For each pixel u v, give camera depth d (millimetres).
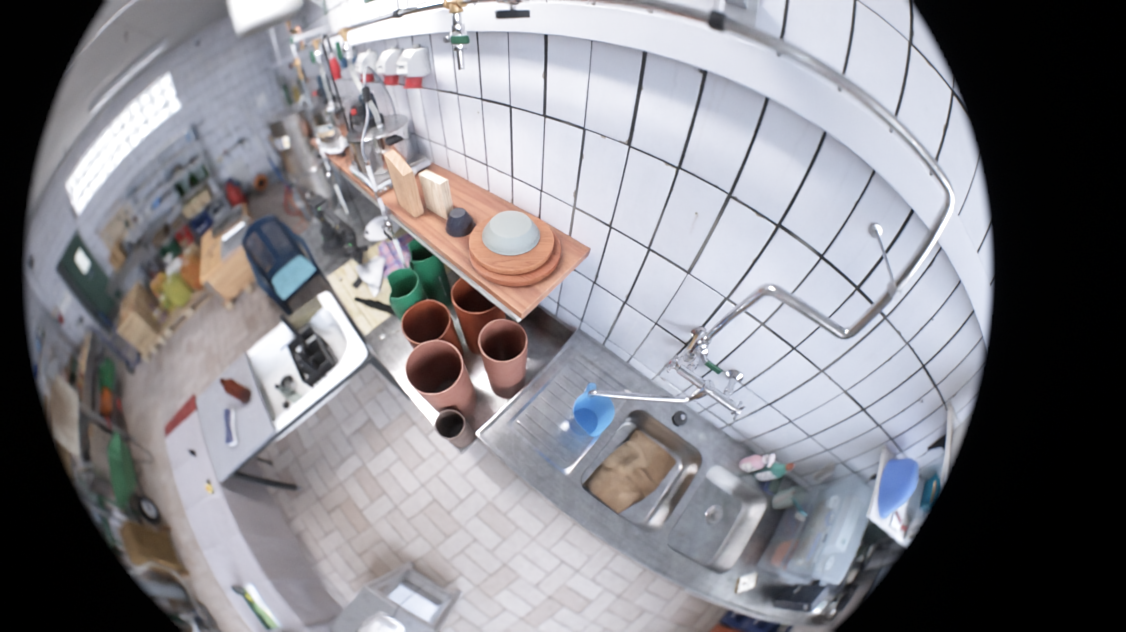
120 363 1656
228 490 822
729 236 538
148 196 2139
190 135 2529
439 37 774
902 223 178
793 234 412
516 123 810
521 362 963
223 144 3268
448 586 1095
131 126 1503
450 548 1285
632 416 1020
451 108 969
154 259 2610
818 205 339
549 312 1317
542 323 1408
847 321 354
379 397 1974
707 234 582
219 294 2283
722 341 693
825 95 205
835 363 405
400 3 762
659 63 435
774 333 544
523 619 925
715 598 394
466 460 1692
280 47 2323
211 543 505
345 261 1788
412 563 1178
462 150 1081
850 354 360
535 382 1071
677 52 357
